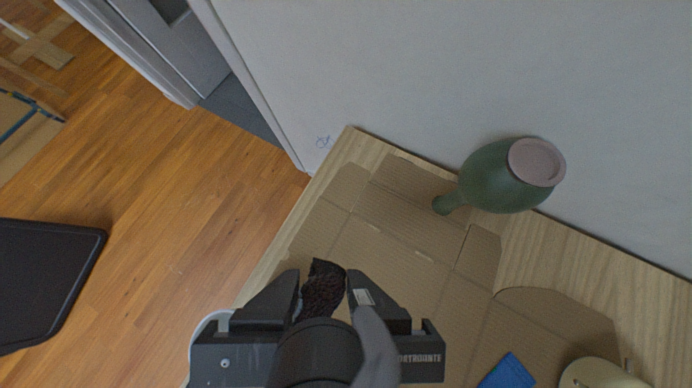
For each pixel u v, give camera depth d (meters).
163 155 1.353
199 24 1.206
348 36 0.303
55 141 1.438
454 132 0.359
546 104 0.245
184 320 1.046
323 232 0.406
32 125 1.489
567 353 0.326
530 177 0.196
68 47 1.731
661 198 0.271
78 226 1.088
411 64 0.290
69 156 1.393
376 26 0.269
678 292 0.345
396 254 0.386
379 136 0.494
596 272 0.361
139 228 1.209
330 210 0.419
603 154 0.261
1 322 0.906
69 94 1.560
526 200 0.209
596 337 0.331
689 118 0.192
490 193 0.223
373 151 0.457
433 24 0.234
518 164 0.207
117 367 0.999
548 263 0.370
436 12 0.223
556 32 0.189
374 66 0.326
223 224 1.187
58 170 1.363
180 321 1.045
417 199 0.416
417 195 0.418
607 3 0.161
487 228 0.394
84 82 1.596
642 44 0.169
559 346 0.330
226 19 0.413
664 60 0.170
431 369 0.127
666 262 0.365
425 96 0.325
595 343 0.328
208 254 1.140
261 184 1.250
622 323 0.337
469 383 0.322
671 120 0.200
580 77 0.207
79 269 1.104
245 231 1.167
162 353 1.006
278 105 0.639
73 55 1.697
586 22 0.174
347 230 0.405
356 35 0.295
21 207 1.295
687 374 0.313
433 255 0.382
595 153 0.265
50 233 1.008
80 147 1.410
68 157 1.391
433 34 0.243
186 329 1.032
